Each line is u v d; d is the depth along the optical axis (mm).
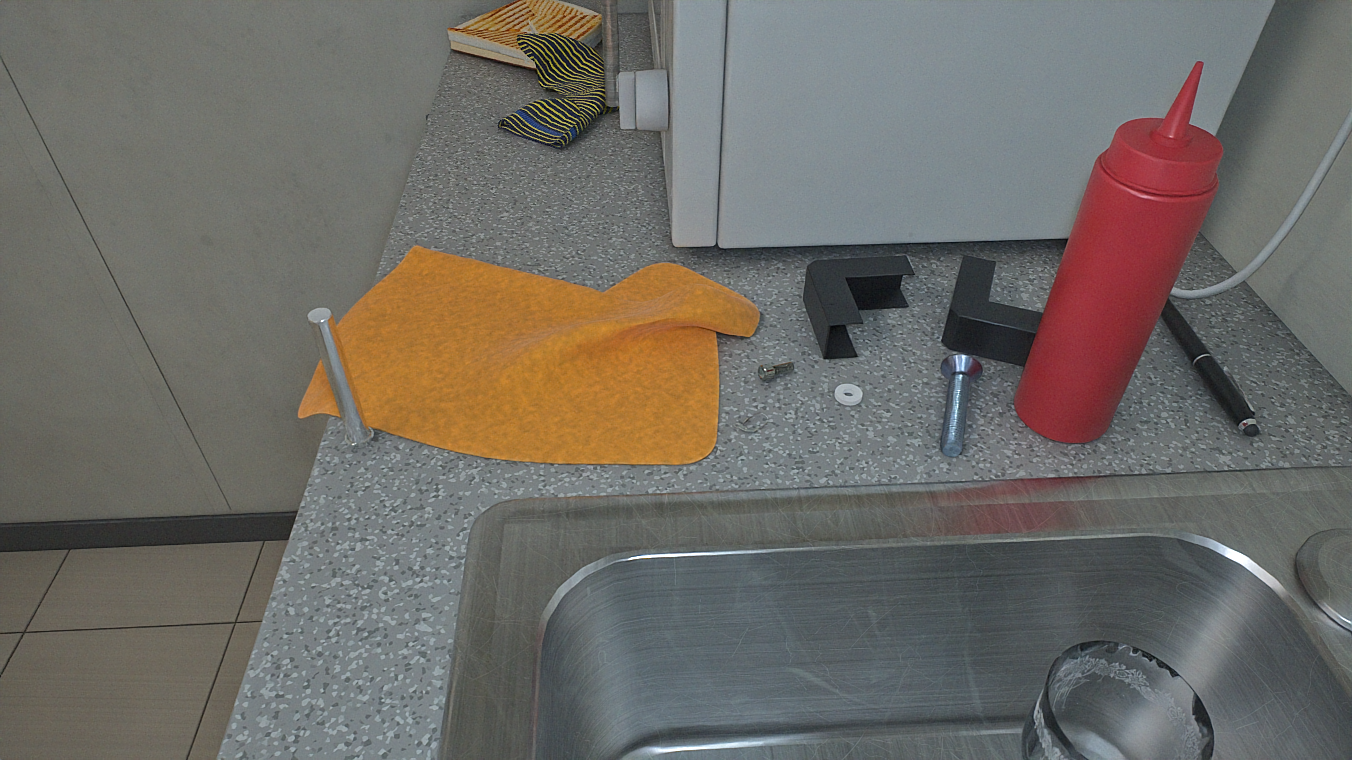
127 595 1476
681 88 536
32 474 1425
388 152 1088
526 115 778
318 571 429
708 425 503
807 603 467
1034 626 490
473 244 642
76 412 1342
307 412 528
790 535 444
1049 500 461
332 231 1158
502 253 633
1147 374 539
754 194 586
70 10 958
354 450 489
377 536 445
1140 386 531
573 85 831
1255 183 601
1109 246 415
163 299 1214
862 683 515
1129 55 536
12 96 1015
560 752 427
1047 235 621
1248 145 606
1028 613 483
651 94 578
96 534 1521
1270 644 428
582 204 684
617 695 497
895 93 544
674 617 468
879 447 492
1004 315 536
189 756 1274
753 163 571
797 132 558
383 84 1031
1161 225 399
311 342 1278
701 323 543
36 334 1241
